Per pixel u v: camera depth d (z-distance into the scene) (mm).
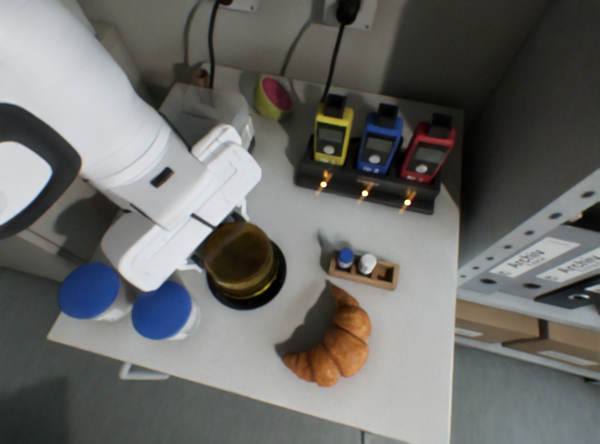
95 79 227
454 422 1135
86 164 254
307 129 615
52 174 225
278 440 1108
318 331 454
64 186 241
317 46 634
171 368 431
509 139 506
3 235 231
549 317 701
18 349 1228
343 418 408
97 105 232
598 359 966
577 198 352
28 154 211
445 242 515
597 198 344
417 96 679
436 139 428
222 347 443
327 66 668
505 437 1116
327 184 542
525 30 520
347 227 525
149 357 437
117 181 274
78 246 743
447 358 439
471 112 681
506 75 572
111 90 238
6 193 213
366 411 411
